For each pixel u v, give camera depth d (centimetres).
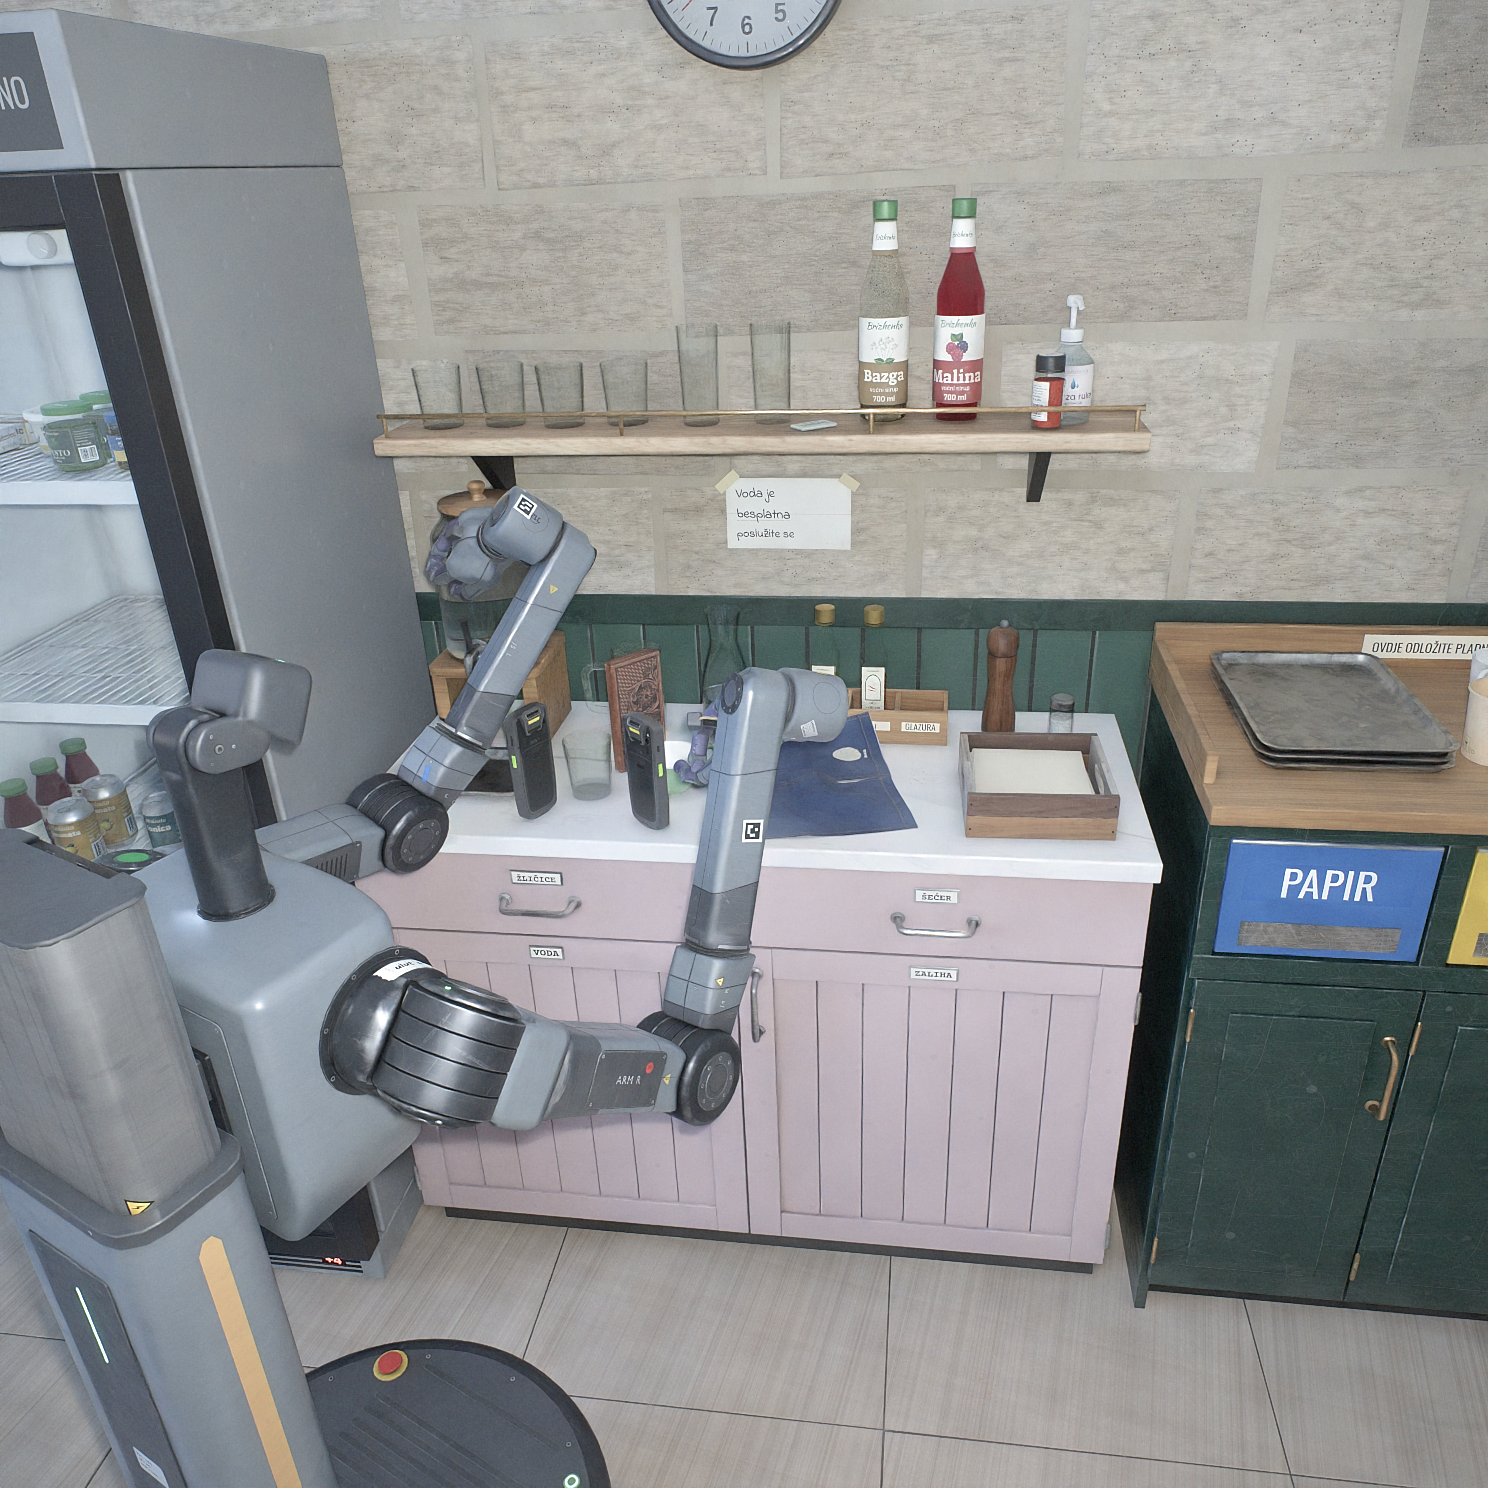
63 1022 87.5
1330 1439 180.7
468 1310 206.9
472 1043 99.6
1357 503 186.0
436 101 178.8
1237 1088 176.0
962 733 184.7
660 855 172.3
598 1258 215.9
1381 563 189.5
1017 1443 182.0
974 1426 184.6
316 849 140.3
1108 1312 201.9
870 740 195.8
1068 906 168.8
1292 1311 200.7
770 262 182.3
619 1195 208.1
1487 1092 170.2
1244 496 187.8
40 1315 209.3
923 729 196.0
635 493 201.7
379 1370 167.2
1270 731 168.5
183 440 146.0
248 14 177.3
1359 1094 173.9
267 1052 98.3
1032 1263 209.7
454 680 201.0
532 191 182.9
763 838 132.5
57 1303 109.9
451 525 169.1
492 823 178.8
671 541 204.4
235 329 156.2
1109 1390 189.1
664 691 217.1
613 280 186.9
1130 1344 196.3
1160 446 186.4
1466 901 158.3
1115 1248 213.6
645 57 172.5
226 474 155.2
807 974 180.6
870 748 194.9
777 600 205.5
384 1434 159.4
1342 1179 181.3
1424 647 191.6
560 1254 217.0
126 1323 100.9
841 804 178.1
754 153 175.9
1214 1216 187.6
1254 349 178.4
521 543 152.1
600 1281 211.4
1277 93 163.6
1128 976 172.6
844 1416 186.9
